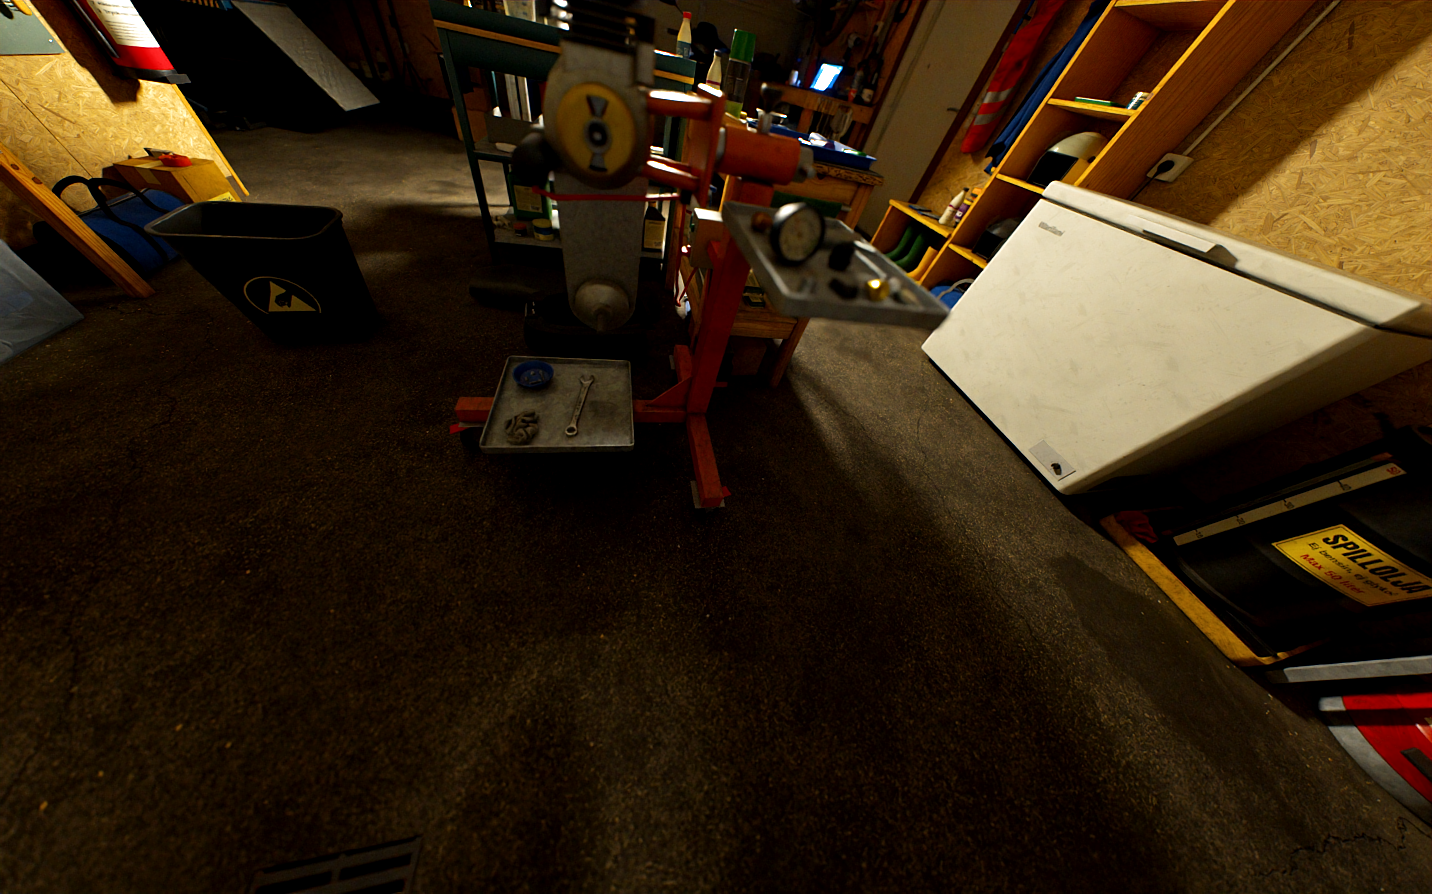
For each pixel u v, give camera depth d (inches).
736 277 27.31
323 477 33.38
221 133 91.31
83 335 39.36
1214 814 27.13
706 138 19.46
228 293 37.56
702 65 112.96
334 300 41.58
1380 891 25.36
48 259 44.21
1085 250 45.95
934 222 81.64
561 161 19.60
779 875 21.33
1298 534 34.01
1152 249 39.90
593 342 45.83
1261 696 34.73
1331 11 39.89
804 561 36.55
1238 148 46.68
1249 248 33.35
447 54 44.44
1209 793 28.08
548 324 44.82
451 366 46.72
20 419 31.62
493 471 37.25
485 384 45.60
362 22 137.27
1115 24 51.84
